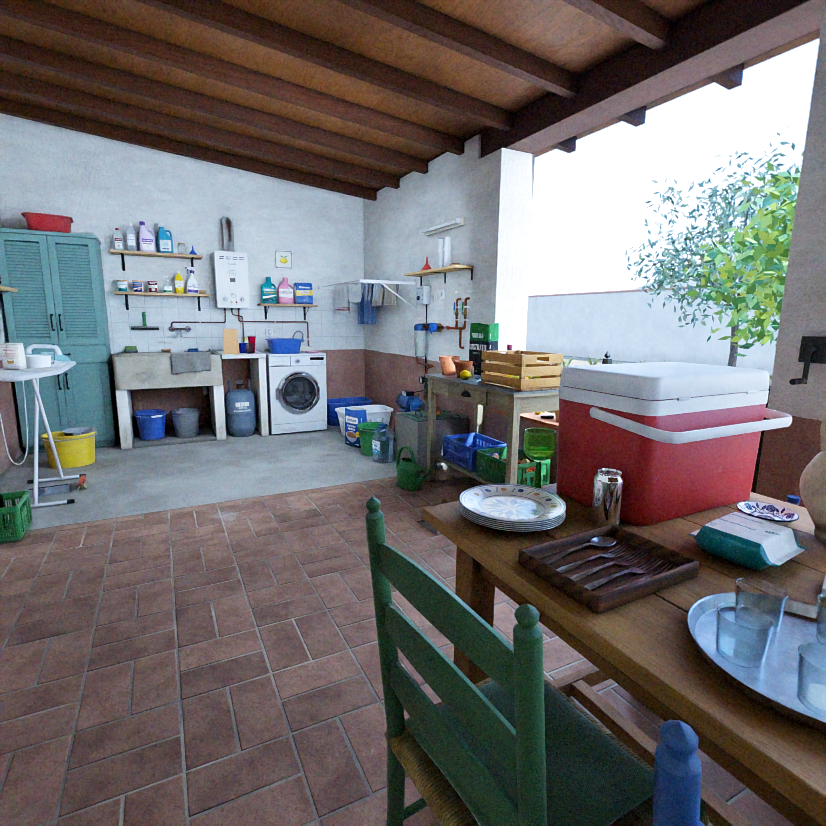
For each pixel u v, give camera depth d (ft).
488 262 12.340
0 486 11.787
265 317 18.248
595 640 2.512
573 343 56.425
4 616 6.707
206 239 16.966
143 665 5.794
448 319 14.234
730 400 3.984
